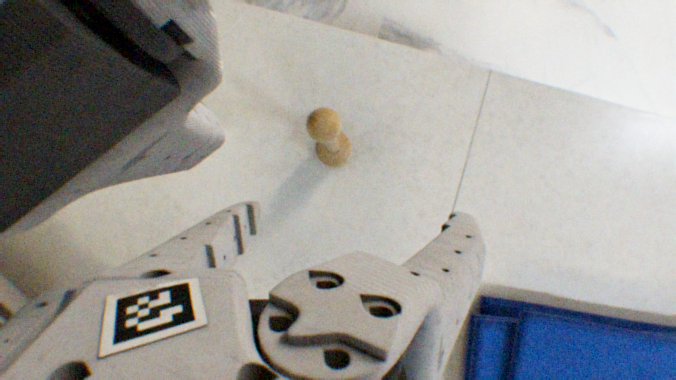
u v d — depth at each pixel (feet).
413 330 0.170
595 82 3.688
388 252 0.773
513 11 3.697
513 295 0.769
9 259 0.784
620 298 0.766
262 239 0.776
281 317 0.174
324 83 0.774
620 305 0.766
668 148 0.764
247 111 0.776
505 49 3.699
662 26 3.676
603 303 0.767
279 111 0.775
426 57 0.770
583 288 0.767
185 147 0.244
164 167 0.252
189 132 0.222
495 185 0.769
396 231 0.772
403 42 3.713
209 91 0.184
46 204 0.177
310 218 0.775
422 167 0.771
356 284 0.188
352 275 0.198
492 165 0.769
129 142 0.178
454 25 3.705
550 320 0.695
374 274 0.204
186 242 0.321
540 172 0.768
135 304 0.171
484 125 0.769
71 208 0.782
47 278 0.783
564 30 3.690
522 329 0.695
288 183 0.775
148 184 0.779
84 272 0.782
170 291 0.180
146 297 0.176
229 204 0.777
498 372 0.715
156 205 0.779
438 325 0.215
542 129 0.767
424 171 0.771
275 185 0.776
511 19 3.697
